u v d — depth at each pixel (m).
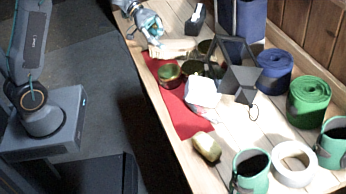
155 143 2.075
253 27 1.100
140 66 1.264
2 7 3.801
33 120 1.108
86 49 2.931
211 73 1.081
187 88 1.028
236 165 0.796
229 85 0.980
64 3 3.627
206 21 1.409
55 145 1.154
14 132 1.214
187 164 0.924
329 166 0.835
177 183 1.853
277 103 1.028
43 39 1.018
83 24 3.245
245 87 0.951
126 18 1.530
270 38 1.235
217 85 1.033
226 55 0.990
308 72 1.070
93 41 3.004
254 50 1.170
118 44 2.908
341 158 0.810
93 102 2.431
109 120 2.277
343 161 0.815
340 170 0.840
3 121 1.235
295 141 0.866
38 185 1.428
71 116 1.227
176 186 1.841
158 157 1.997
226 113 1.032
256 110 1.022
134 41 1.388
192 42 1.211
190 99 1.022
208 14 1.445
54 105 1.167
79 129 1.226
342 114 0.960
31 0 0.935
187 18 1.449
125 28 1.470
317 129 0.938
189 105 1.053
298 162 0.874
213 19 1.411
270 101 1.038
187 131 1.005
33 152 1.172
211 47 1.089
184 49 1.211
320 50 1.006
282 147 0.860
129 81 2.534
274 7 1.174
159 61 1.266
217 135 0.978
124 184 1.629
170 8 1.531
